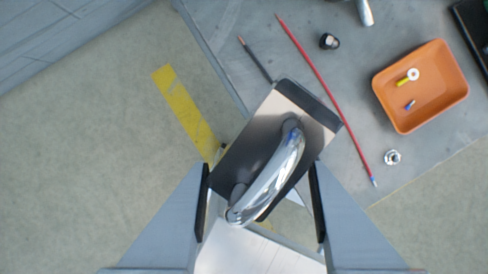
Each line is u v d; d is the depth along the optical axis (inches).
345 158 16.90
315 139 5.01
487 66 16.48
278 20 16.08
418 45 16.58
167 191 50.28
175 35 48.26
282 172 3.77
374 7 16.29
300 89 5.09
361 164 16.98
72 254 50.33
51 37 40.02
